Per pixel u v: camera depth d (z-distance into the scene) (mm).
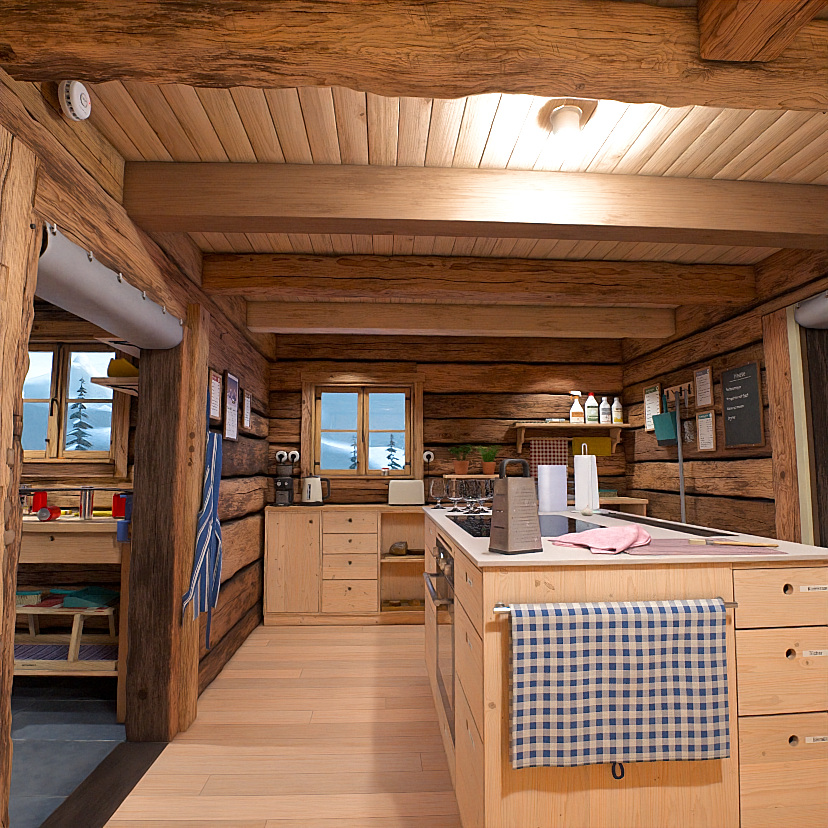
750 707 1230
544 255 2722
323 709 2510
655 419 3708
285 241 2557
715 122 1650
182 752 2101
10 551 1231
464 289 2710
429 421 4298
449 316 3524
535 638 1171
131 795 1805
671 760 1160
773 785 1215
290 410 4248
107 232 1724
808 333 2506
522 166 1915
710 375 3173
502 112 1620
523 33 1171
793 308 2511
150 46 1136
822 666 1248
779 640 1249
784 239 2029
